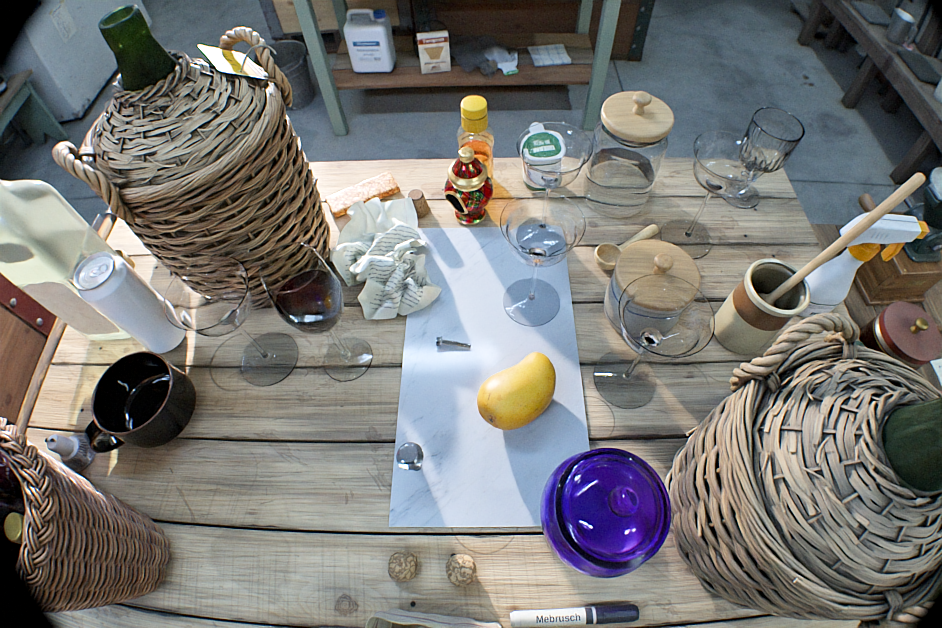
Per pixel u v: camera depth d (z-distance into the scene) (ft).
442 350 2.061
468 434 1.867
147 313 1.855
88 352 2.082
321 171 2.673
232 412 1.931
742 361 2.042
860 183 6.499
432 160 2.702
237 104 1.555
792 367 1.232
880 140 7.041
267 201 1.713
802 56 8.304
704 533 1.279
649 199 2.520
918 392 1.106
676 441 1.844
